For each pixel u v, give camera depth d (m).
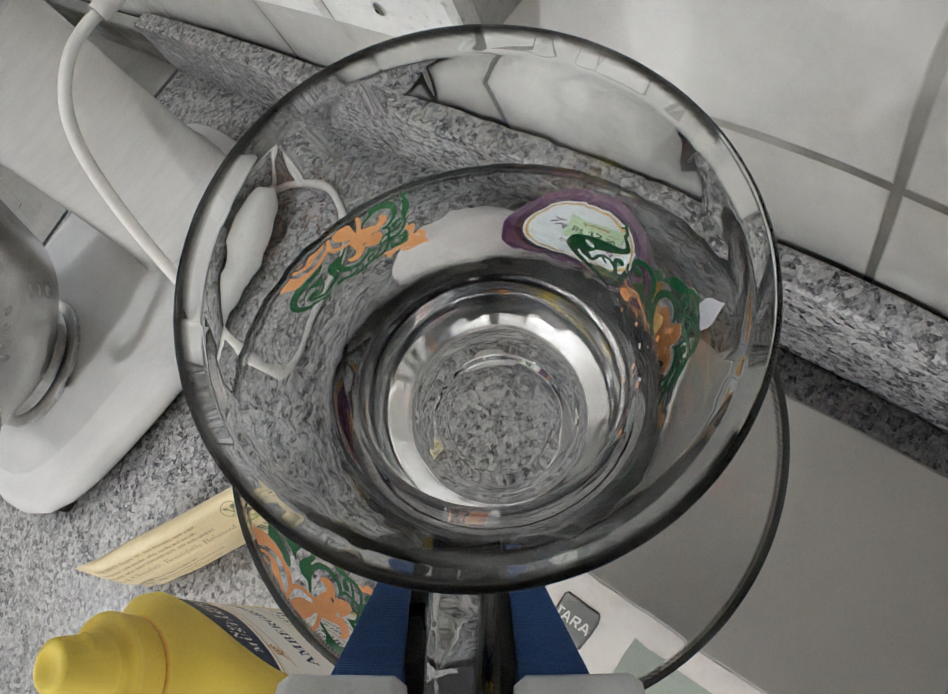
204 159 0.448
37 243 0.433
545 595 0.088
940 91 0.158
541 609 0.085
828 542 0.257
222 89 0.593
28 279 0.402
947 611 0.230
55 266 0.530
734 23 0.189
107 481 0.464
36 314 0.407
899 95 0.168
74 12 0.710
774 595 0.257
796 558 0.259
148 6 0.574
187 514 0.350
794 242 0.274
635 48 0.230
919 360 0.242
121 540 0.438
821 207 0.240
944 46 0.148
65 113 0.237
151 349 0.444
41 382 0.456
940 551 0.238
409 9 0.218
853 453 0.266
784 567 0.260
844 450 0.267
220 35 0.502
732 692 0.256
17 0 0.315
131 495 0.450
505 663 0.079
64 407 0.458
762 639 0.253
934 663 0.226
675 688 0.265
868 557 0.249
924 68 0.156
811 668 0.241
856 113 0.187
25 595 0.457
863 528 0.253
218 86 0.598
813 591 0.252
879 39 0.157
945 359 0.231
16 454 0.463
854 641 0.239
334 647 0.141
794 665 0.244
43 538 0.470
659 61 0.228
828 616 0.246
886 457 0.260
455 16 0.207
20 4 0.317
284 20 0.412
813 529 0.261
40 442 0.455
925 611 0.233
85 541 0.451
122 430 0.440
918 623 0.232
